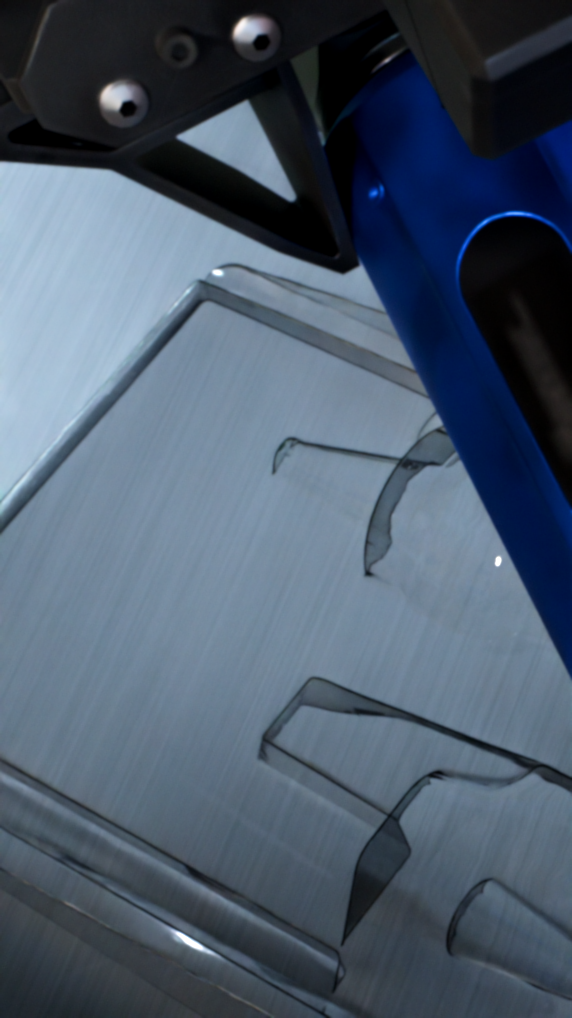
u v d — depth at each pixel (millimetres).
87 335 622
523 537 374
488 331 372
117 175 644
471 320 373
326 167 377
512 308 370
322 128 401
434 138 377
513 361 370
